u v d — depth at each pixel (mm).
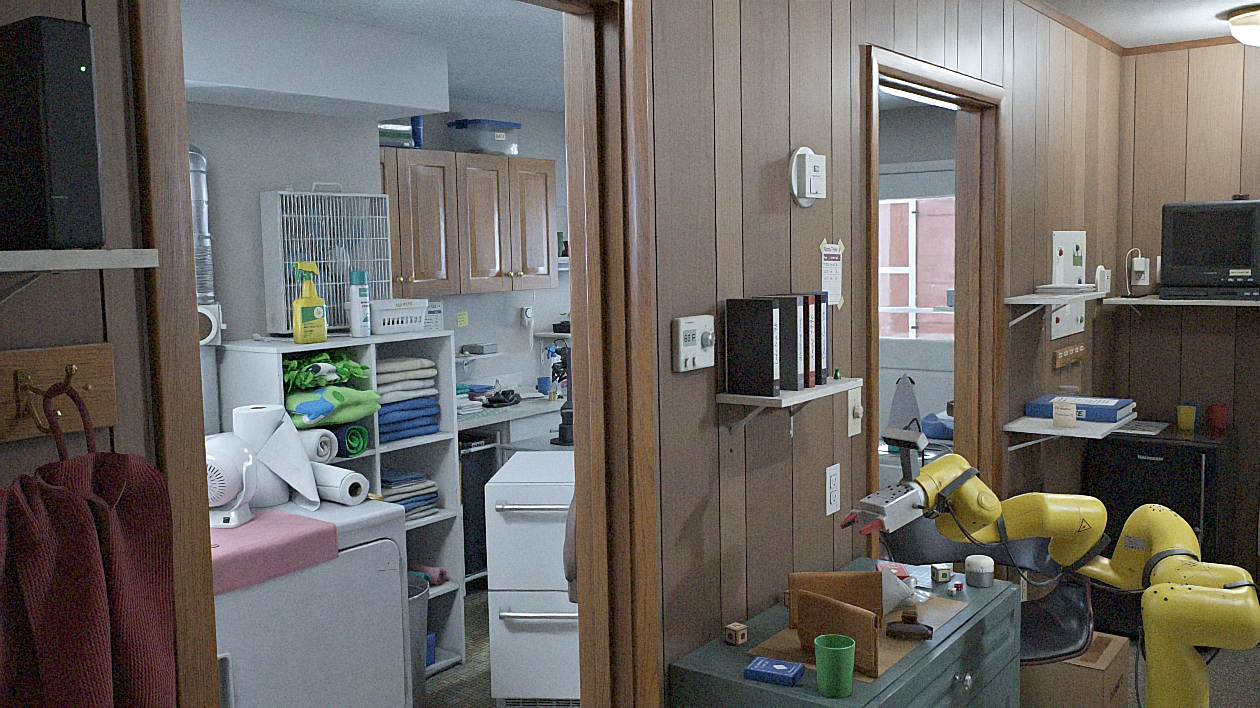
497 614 3686
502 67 4748
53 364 1085
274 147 3992
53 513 993
